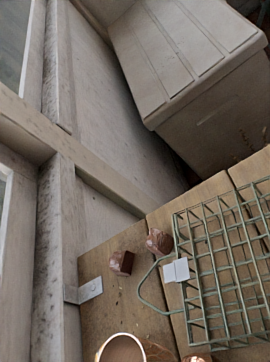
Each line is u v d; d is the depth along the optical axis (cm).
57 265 45.3
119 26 149.3
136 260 40.9
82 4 157.1
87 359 38.3
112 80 136.4
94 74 119.1
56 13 110.4
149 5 140.2
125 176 90.7
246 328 29.3
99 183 70.3
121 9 165.3
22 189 55.7
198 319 27.7
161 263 38.3
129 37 137.2
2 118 54.2
